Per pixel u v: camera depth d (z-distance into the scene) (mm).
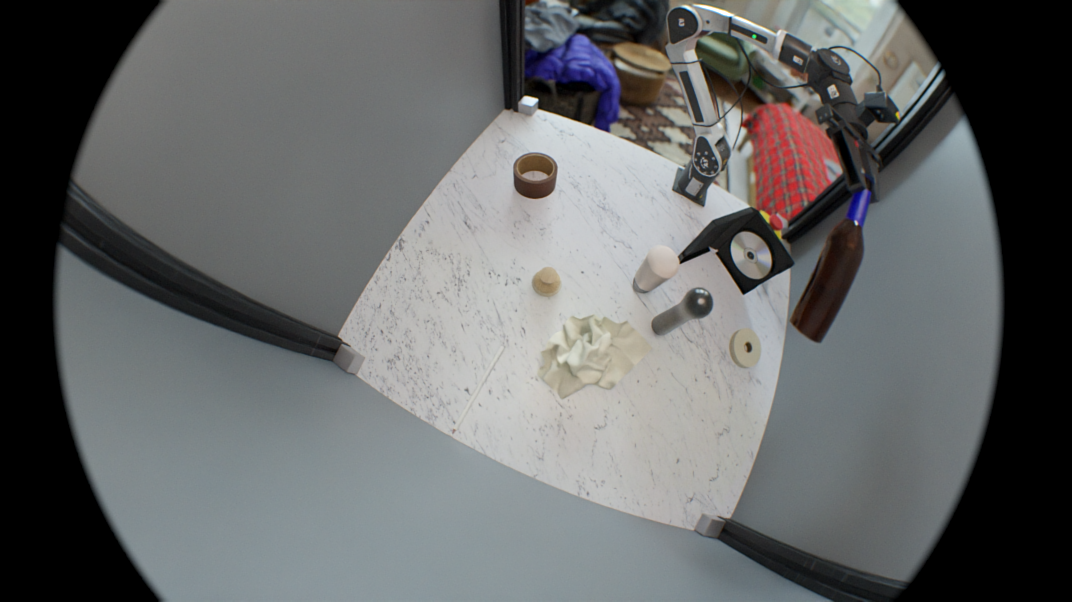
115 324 53
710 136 449
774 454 380
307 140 263
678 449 441
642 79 1488
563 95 1177
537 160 583
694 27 288
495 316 513
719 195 616
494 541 179
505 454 442
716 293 534
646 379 482
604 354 482
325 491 130
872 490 138
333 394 306
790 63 223
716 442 442
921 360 134
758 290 538
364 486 165
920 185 145
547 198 592
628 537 284
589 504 391
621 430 455
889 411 170
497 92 608
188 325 151
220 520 50
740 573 196
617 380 467
